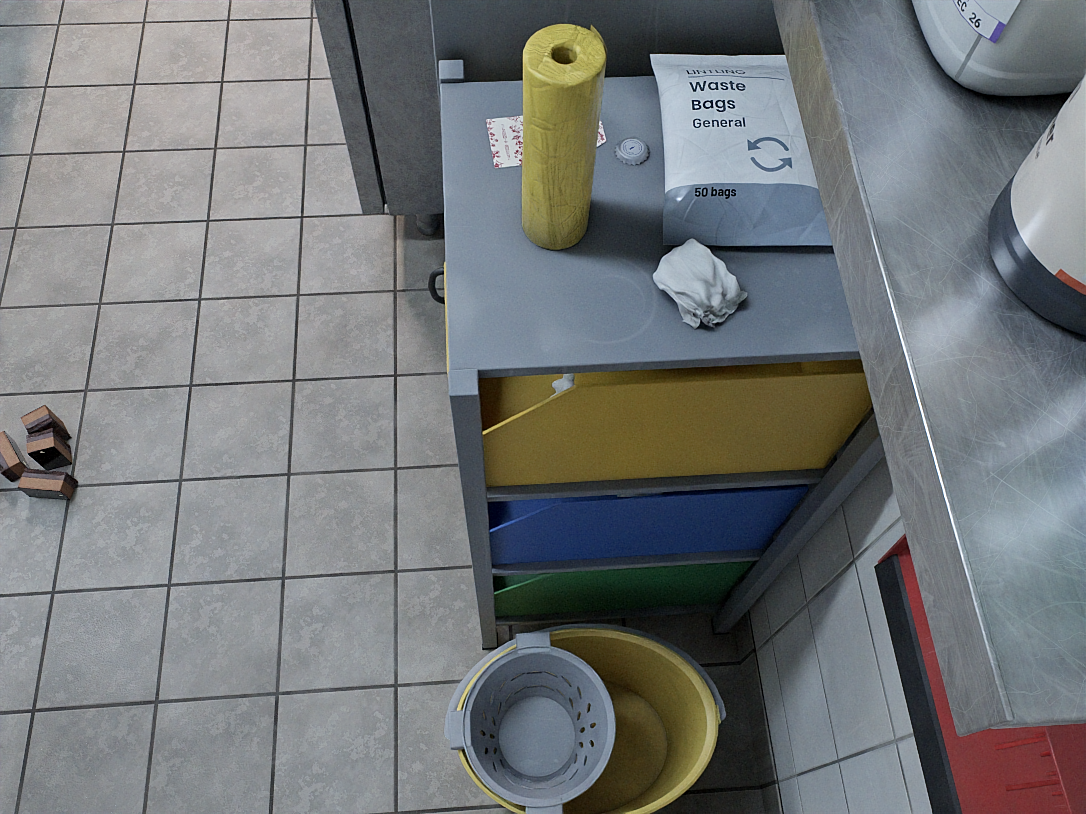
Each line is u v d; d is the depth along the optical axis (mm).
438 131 1704
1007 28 433
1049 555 366
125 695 1603
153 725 1582
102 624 1654
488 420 1099
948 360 403
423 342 1920
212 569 1702
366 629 1660
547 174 759
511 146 900
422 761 1566
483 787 1302
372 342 1917
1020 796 733
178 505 1754
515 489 1067
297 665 1630
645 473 1062
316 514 1752
